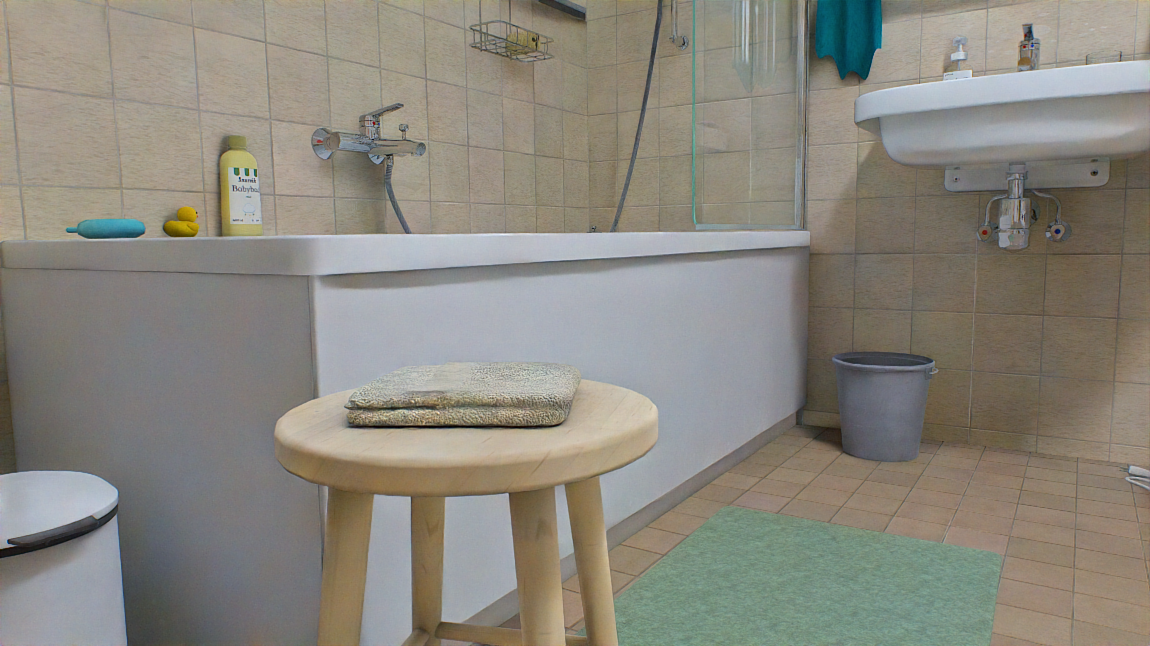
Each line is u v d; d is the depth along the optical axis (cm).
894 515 152.7
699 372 158.9
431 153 195.0
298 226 163.0
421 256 88.9
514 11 220.0
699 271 156.6
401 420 55.4
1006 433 197.2
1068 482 170.8
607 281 126.4
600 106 252.1
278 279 81.0
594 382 71.9
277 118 157.6
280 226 159.4
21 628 77.8
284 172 159.5
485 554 103.2
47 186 123.4
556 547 54.0
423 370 65.8
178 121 140.5
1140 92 139.3
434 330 93.0
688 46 233.6
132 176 134.2
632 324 134.1
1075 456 189.5
